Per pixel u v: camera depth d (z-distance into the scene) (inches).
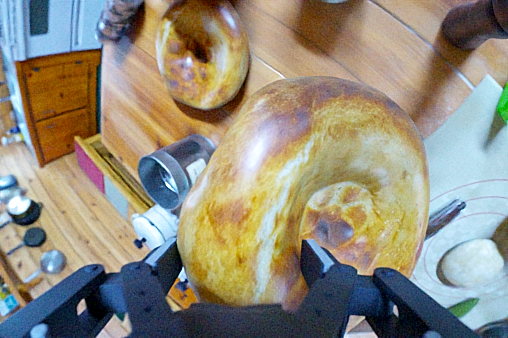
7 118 70.94
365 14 9.20
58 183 81.44
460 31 6.25
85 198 84.42
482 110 8.17
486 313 12.13
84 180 89.06
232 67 12.81
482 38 5.50
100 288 2.91
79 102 79.16
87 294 2.59
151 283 2.53
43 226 68.15
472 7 4.87
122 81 21.00
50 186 78.65
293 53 12.07
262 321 2.23
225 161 3.87
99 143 89.27
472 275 10.52
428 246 13.01
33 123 66.04
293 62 12.34
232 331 2.07
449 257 11.83
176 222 21.40
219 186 3.83
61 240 69.23
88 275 2.84
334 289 2.46
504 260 10.09
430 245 12.90
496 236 10.01
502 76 6.90
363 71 10.69
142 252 83.17
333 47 10.85
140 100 20.90
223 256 3.84
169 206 17.51
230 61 12.65
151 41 16.67
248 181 3.71
